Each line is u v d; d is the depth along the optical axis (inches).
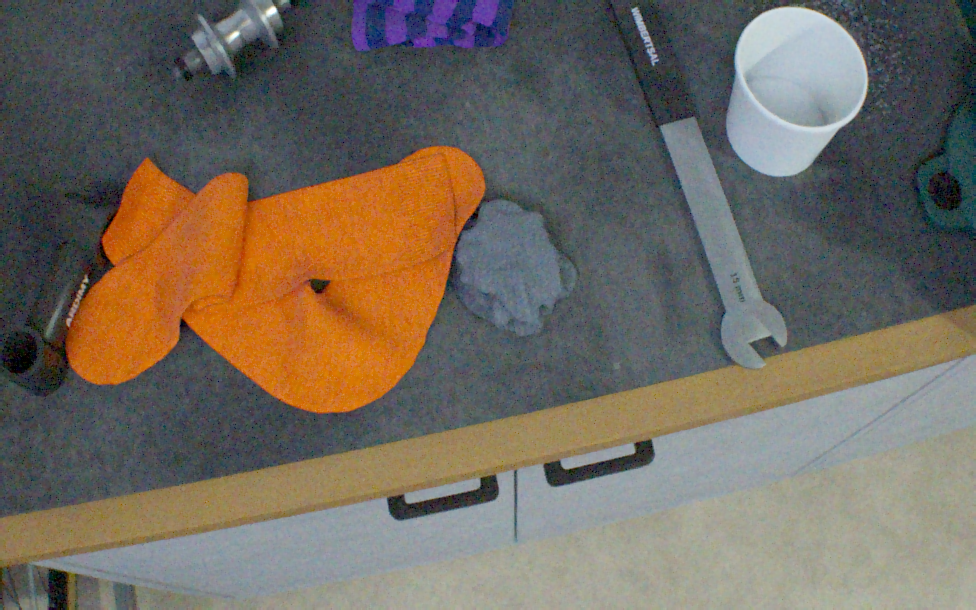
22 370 25.48
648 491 44.45
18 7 29.65
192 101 28.15
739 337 25.11
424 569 55.99
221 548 34.50
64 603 48.86
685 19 28.36
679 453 35.55
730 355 24.98
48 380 24.92
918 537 55.17
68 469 24.92
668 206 26.55
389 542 41.84
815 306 25.53
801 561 55.16
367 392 25.20
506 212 25.87
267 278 26.12
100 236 25.45
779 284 25.75
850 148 26.90
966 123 26.25
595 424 24.98
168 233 26.47
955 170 25.93
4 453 25.10
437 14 27.68
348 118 27.73
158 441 25.08
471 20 27.63
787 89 27.13
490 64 28.09
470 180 26.77
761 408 25.54
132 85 28.44
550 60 28.06
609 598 55.06
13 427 25.32
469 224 25.98
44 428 25.29
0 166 27.83
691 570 55.34
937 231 26.00
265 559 39.51
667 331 25.48
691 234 26.28
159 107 28.15
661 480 41.76
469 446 24.93
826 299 25.57
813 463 50.46
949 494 55.85
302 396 25.23
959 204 25.64
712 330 25.44
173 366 25.70
